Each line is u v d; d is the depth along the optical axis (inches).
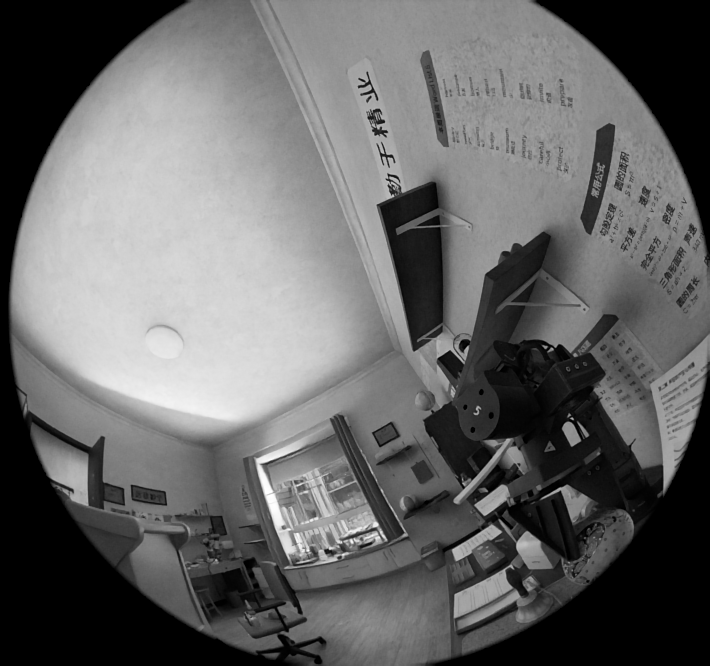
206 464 100.99
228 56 18.60
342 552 71.43
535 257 12.85
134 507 35.05
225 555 57.40
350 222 60.87
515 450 34.93
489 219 18.07
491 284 12.07
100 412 47.35
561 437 5.46
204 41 12.52
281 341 80.40
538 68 4.25
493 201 16.20
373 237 57.13
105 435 44.04
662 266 3.70
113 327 40.65
